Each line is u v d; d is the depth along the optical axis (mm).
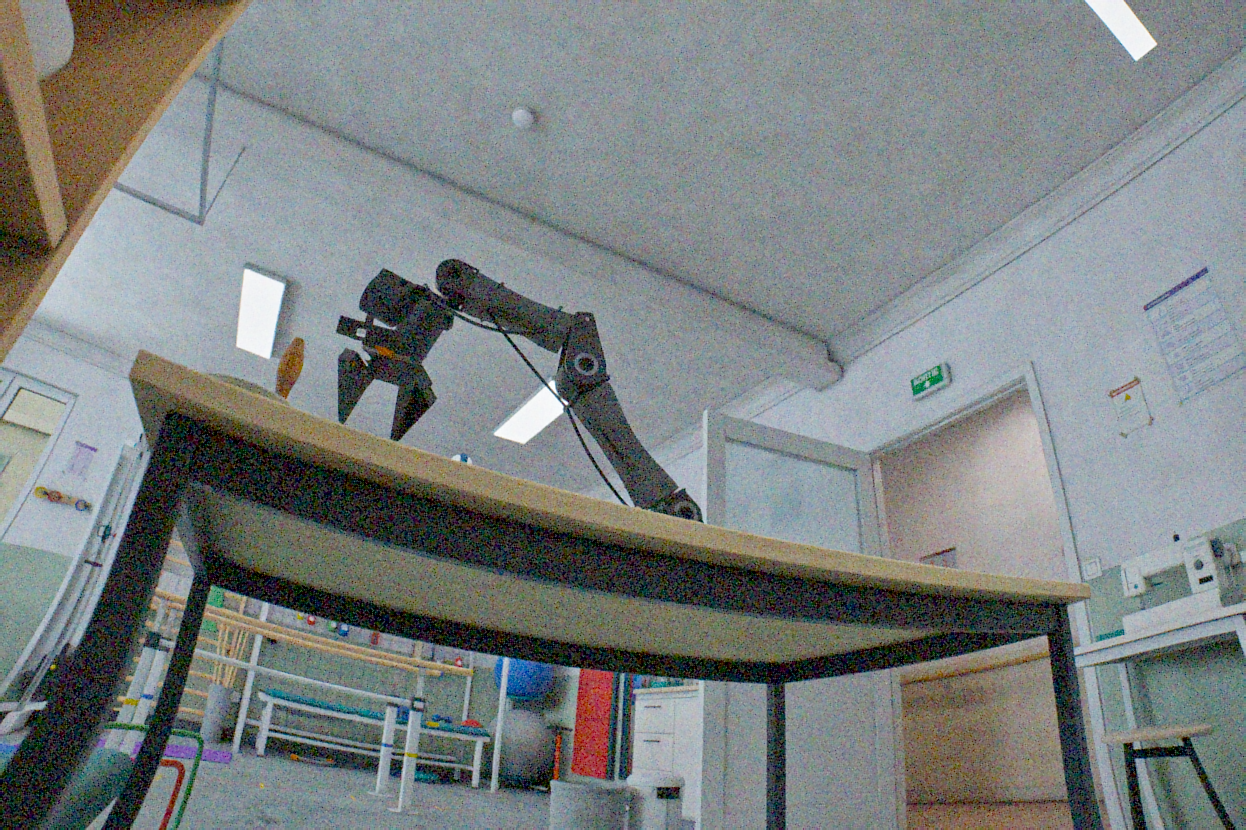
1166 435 2307
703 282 3824
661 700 3630
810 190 3226
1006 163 3018
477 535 490
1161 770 1778
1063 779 3099
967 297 3557
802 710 2680
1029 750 3365
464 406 5197
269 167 2871
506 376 4773
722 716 2493
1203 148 2531
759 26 2535
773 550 594
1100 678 2110
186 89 2622
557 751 4894
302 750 4373
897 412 3693
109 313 4428
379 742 4769
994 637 922
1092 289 2879
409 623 971
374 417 5484
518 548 502
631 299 3593
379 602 928
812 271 3715
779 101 2818
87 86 427
